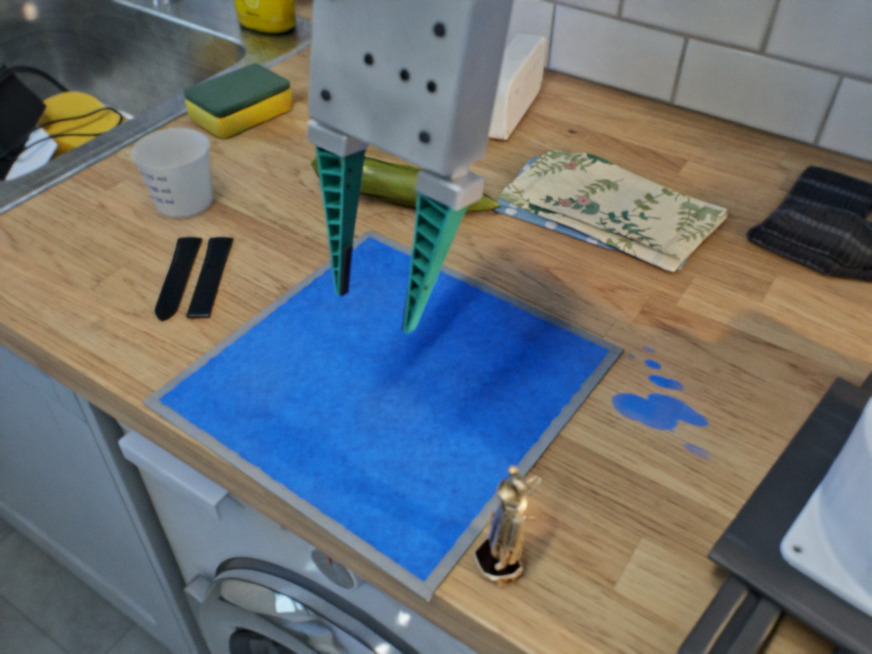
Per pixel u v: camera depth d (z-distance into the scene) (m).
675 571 0.467
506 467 0.517
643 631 0.440
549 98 0.882
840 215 0.692
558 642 0.435
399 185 0.707
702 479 0.514
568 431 0.542
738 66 0.805
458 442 0.531
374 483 0.507
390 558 0.469
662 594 0.456
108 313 0.624
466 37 0.328
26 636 1.369
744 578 0.425
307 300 0.633
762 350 0.599
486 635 0.448
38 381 0.792
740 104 0.826
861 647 0.398
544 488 0.508
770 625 0.412
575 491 0.507
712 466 0.521
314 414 0.548
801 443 0.490
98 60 1.160
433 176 0.376
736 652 0.401
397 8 0.341
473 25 0.328
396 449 0.527
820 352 0.598
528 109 0.864
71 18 1.143
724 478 0.515
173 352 0.594
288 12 0.979
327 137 0.405
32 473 1.076
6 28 1.122
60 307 0.629
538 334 0.607
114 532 0.973
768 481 0.469
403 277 0.654
